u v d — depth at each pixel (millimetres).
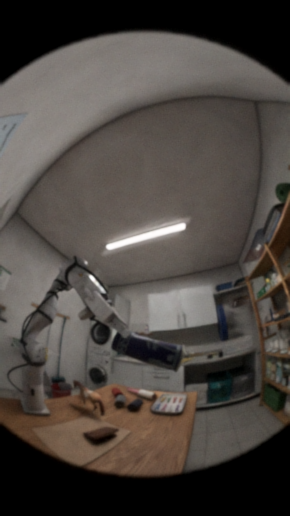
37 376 185
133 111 560
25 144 203
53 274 1811
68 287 546
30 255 1436
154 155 900
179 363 185
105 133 708
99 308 220
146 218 1500
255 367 760
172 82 186
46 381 786
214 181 1050
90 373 1487
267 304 1170
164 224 1572
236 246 1876
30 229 1478
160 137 758
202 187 1127
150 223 1564
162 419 205
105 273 2666
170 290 2604
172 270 2522
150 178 1091
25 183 637
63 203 1260
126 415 235
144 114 586
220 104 389
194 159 896
